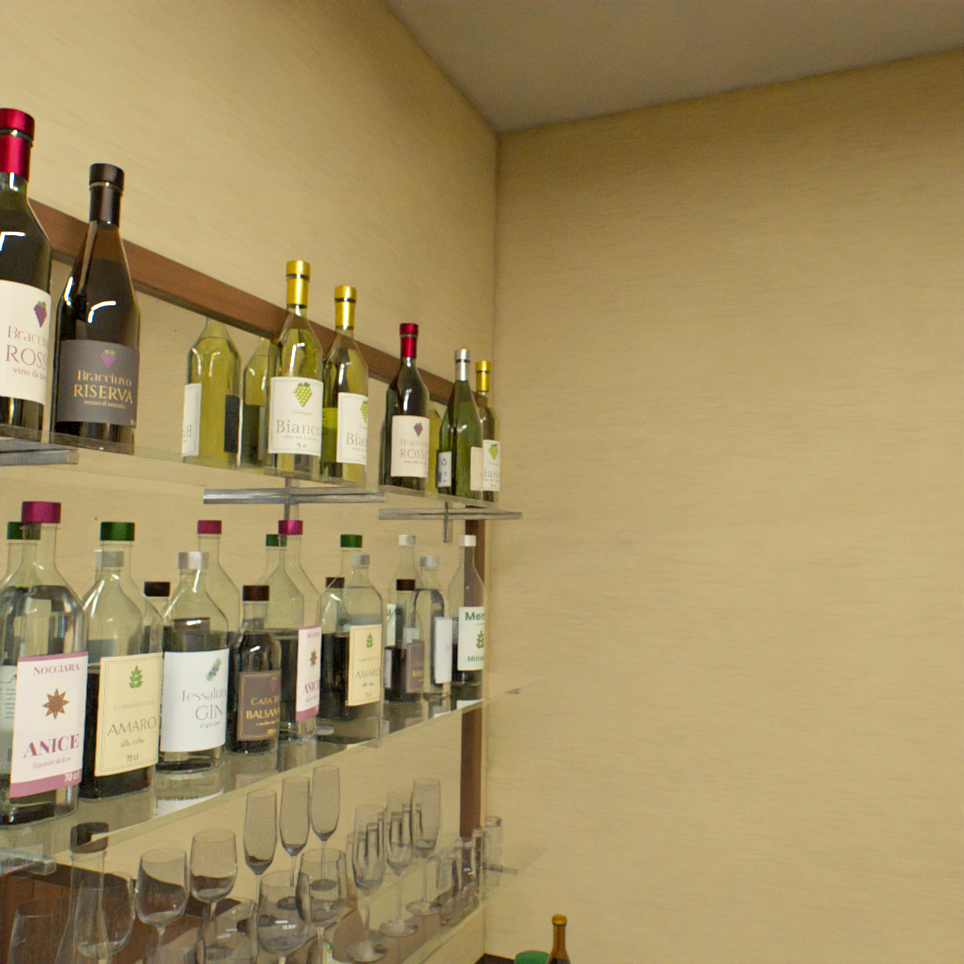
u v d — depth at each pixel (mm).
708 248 1903
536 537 2004
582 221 2023
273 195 1307
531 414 2034
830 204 1810
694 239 1916
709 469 1863
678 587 1868
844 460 1759
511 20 1673
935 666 1666
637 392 1939
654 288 1943
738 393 1852
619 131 2006
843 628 1735
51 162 948
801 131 1846
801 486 1787
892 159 1770
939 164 1735
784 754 1758
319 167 1420
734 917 1770
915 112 1761
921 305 1727
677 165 1945
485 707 1999
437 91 1826
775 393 1823
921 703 1670
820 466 1776
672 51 1767
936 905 1633
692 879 1808
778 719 1768
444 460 1676
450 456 1669
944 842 1636
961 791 1632
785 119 1861
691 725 1834
